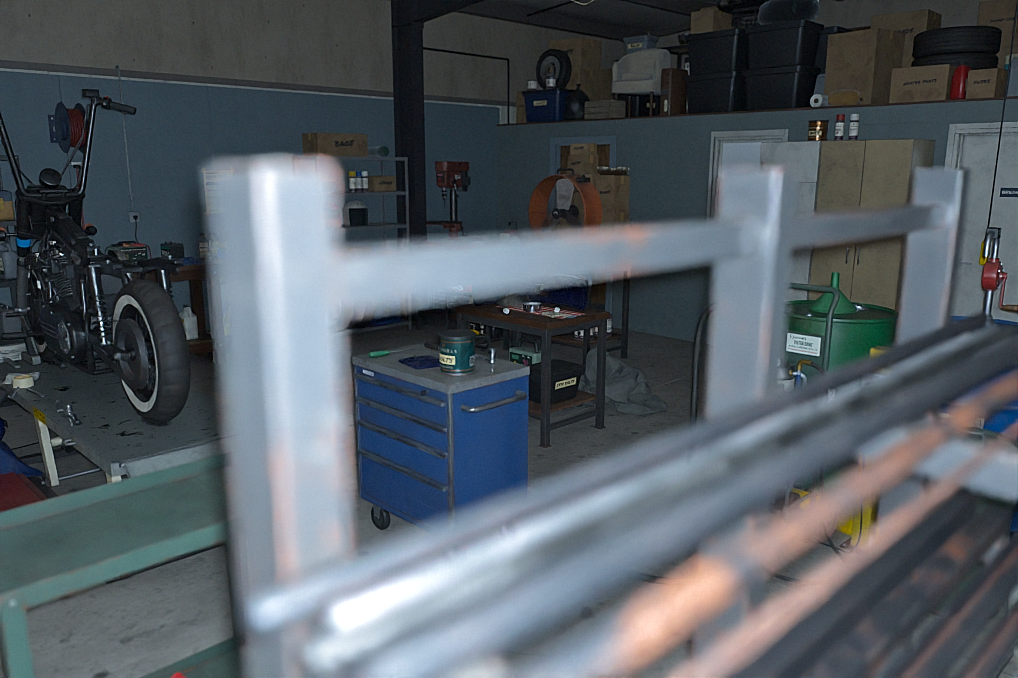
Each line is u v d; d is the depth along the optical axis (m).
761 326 0.953
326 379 0.532
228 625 3.060
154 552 1.848
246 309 0.519
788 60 7.140
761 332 0.954
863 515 3.634
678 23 10.842
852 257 6.337
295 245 0.501
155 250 7.094
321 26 7.971
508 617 0.458
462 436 3.325
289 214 0.494
